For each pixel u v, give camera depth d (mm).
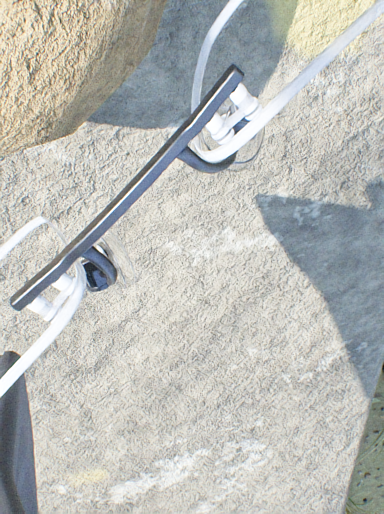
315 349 312
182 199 245
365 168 258
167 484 343
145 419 310
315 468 370
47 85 145
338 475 380
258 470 357
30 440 116
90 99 159
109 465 322
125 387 294
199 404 314
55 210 234
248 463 351
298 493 380
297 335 303
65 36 142
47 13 138
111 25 149
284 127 238
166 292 269
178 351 290
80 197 233
